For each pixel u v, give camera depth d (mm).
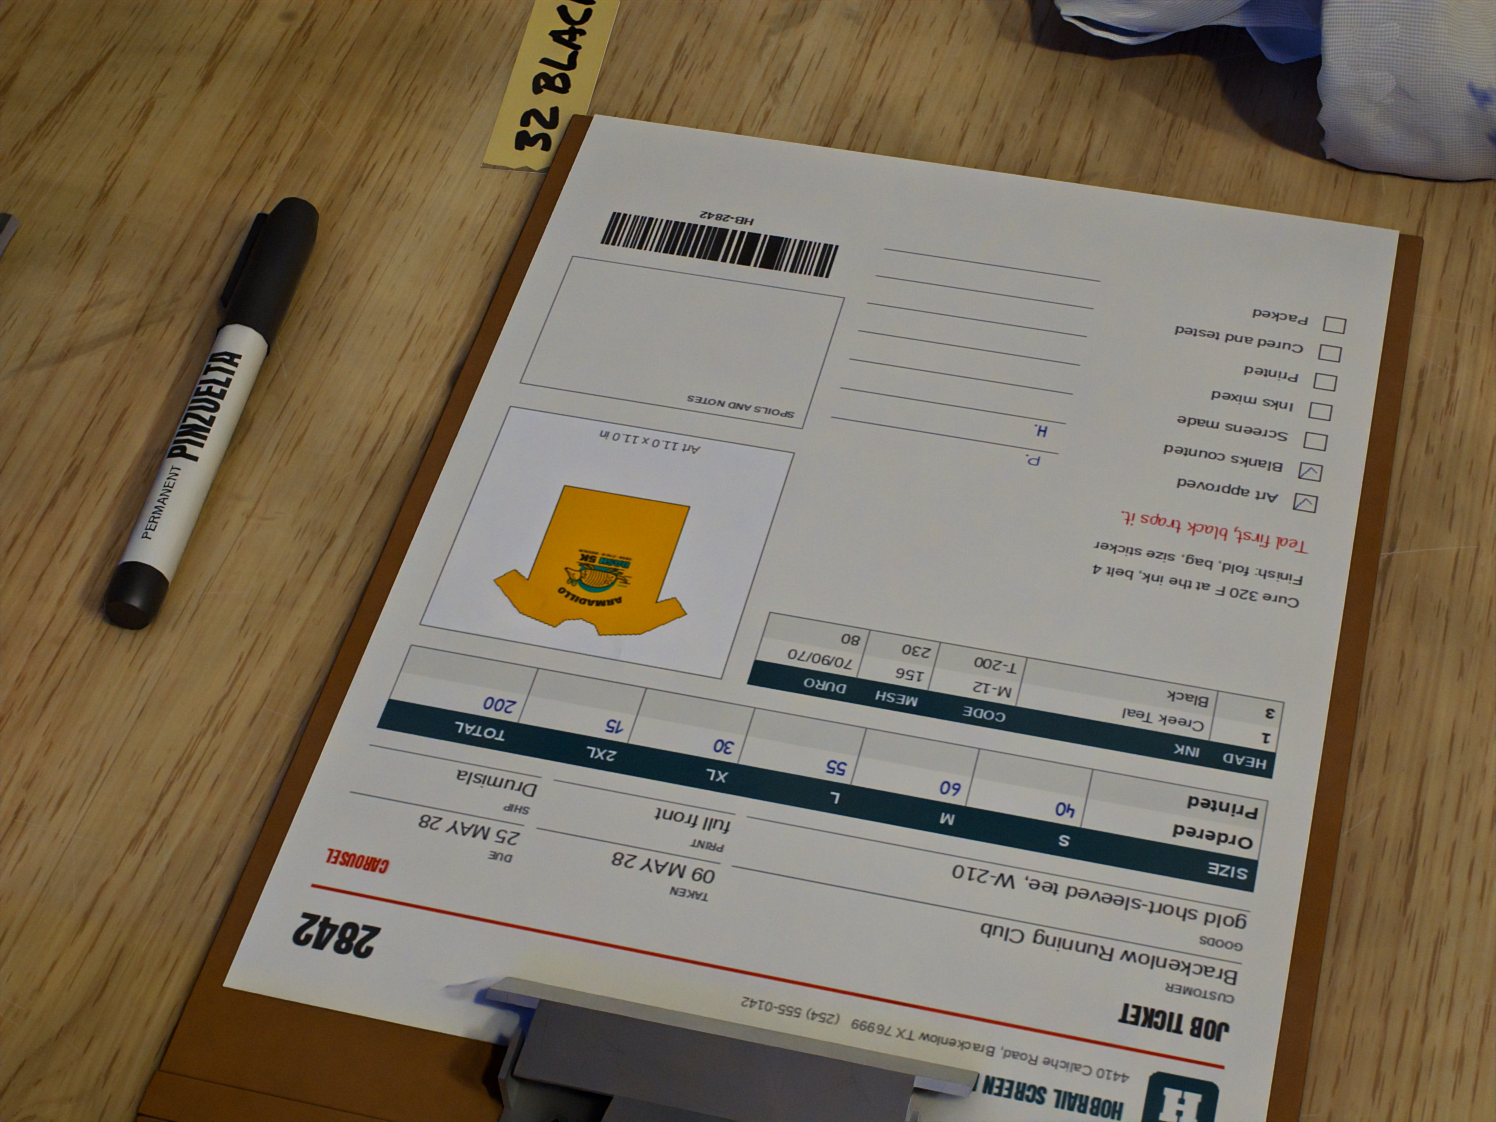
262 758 618
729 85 758
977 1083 556
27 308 712
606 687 623
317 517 663
